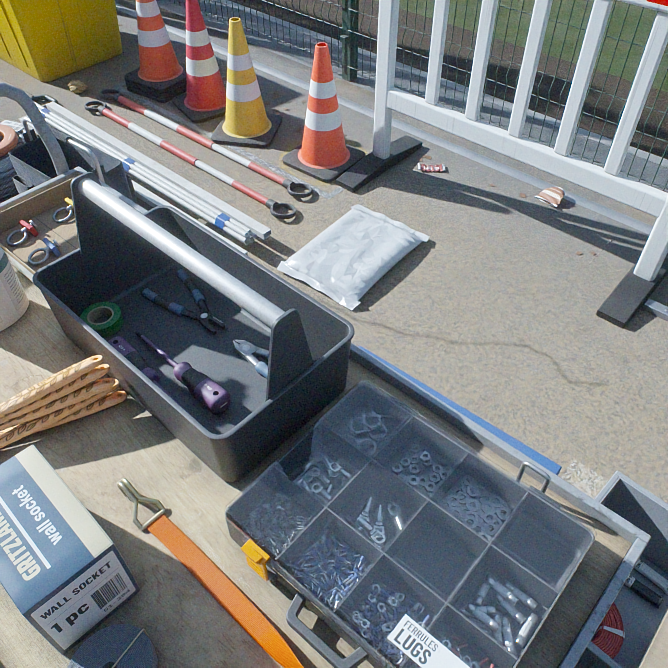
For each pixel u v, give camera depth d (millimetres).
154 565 748
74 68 3413
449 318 2143
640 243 2406
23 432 850
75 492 814
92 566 634
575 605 713
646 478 1723
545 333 2092
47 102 3202
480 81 2214
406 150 2796
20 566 625
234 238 2445
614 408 1883
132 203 1212
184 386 923
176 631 697
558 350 2041
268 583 733
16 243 1144
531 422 1851
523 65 2075
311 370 795
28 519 659
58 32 3245
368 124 3029
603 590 724
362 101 3185
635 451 1782
